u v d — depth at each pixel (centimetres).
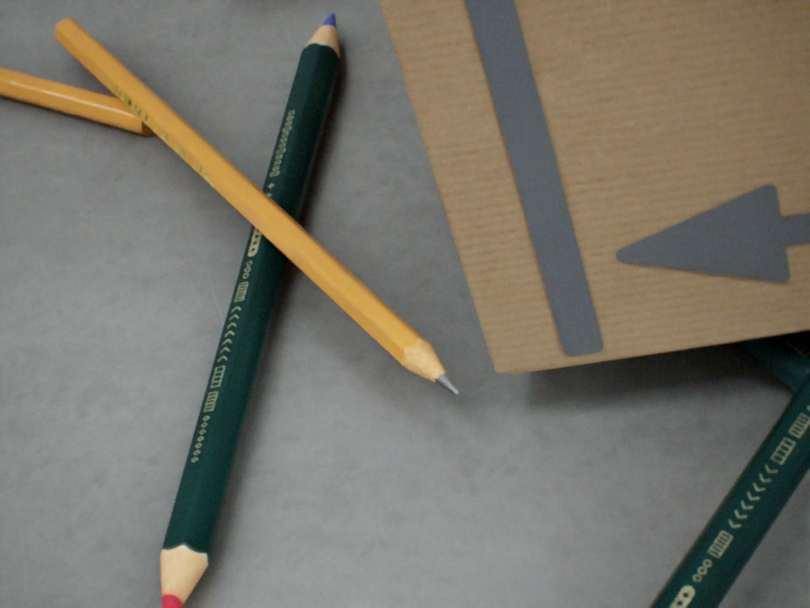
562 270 38.7
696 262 38.4
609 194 37.4
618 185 37.2
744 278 38.7
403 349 41.7
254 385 43.9
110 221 48.9
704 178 37.0
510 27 34.8
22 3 55.3
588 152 36.7
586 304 39.3
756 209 37.4
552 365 40.6
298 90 48.9
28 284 48.1
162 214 48.6
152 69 52.2
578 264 38.6
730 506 37.3
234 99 50.7
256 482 42.8
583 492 40.8
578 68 35.4
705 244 38.1
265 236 45.5
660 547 39.5
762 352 41.1
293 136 47.9
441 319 44.6
